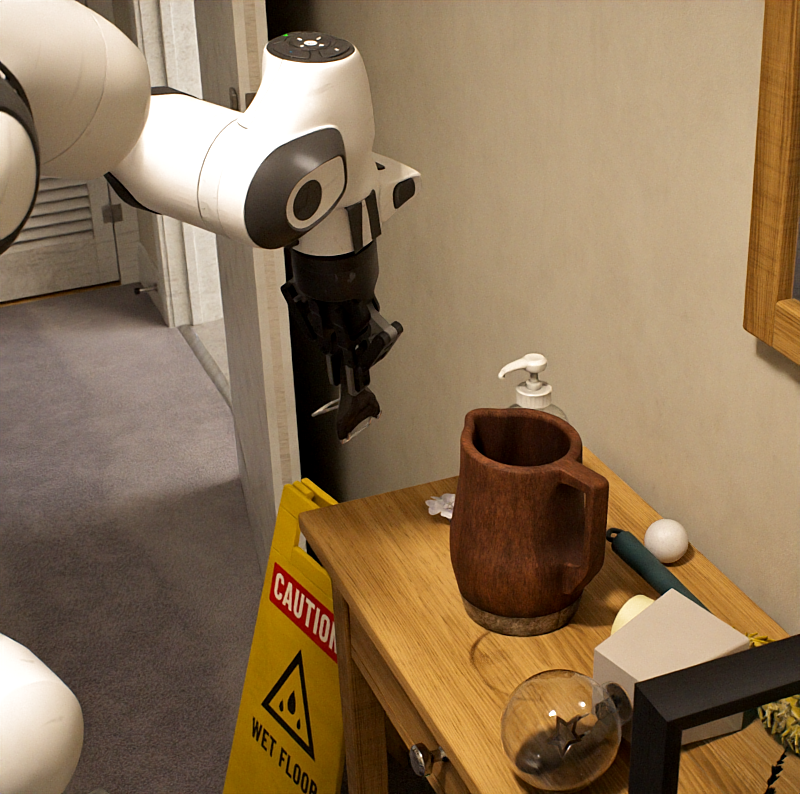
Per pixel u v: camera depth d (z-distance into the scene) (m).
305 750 1.981
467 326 1.940
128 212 4.141
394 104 2.028
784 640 0.866
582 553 1.280
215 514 3.064
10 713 0.800
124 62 0.884
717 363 1.363
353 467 2.586
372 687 1.481
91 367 3.733
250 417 2.559
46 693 0.821
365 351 1.290
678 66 1.320
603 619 1.332
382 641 1.318
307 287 1.248
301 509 1.953
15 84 0.777
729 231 1.297
